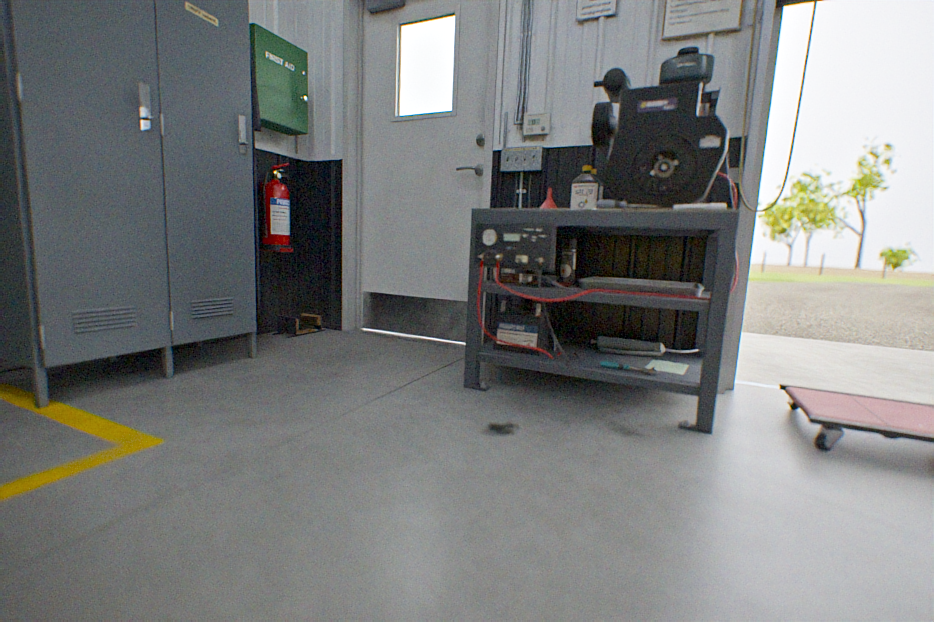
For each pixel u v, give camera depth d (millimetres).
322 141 2762
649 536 890
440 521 908
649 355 1822
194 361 1993
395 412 1491
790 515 986
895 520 985
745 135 1811
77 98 1381
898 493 1104
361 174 2761
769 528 934
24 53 1262
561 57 2105
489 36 2327
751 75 1781
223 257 1880
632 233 1970
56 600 672
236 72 1851
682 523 938
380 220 2743
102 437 1212
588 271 2158
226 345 2318
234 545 810
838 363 2566
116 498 937
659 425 1481
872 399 1545
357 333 2777
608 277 1964
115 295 1528
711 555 841
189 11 1658
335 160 2738
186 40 1658
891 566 833
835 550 872
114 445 1171
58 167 1356
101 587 700
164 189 1642
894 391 2024
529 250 1598
